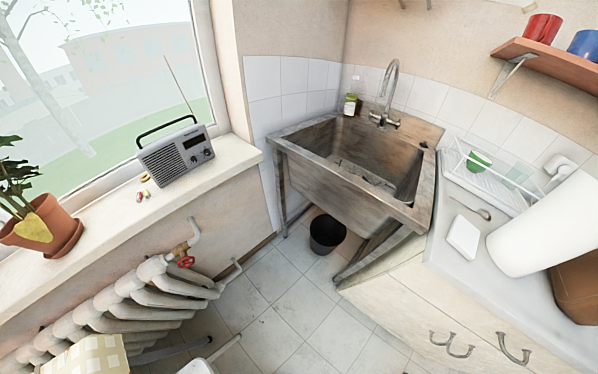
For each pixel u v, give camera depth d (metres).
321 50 0.490
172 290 0.326
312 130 0.617
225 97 0.485
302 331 0.614
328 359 0.491
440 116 0.442
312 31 0.408
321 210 1.292
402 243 0.364
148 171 0.286
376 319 0.539
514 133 0.249
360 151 0.723
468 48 0.250
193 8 0.242
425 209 0.268
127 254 0.308
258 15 0.271
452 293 0.184
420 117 0.508
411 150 0.527
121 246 0.286
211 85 0.428
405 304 0.317
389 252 0.423
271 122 0.529
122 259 0.297
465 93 0.330
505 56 0.169
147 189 0.329
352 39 0.519
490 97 0.270
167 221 0.394
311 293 0.786
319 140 0.695
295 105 0.568
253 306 0.713
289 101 0.534
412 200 0.300
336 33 0.482
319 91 0.622
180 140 0.328
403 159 0.571
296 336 0.592
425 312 0.264
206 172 0.389
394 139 0.564
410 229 0.280
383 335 0.553
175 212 0.406
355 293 0.542
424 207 0.272
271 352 0.521
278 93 0.477
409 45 0.384
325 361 0.484
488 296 0.115
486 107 0.295
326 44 0.487
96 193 0.276
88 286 0.211
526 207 0.215
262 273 0.880
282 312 0.696
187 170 0.382
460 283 0.149
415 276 0.248
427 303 0.247
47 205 0.118
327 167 0.376
